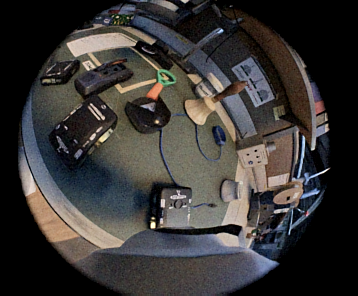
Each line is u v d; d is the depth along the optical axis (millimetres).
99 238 66
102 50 116
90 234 61
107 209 91
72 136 67
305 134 147
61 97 66
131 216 107
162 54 218
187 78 309
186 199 136
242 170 428
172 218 114
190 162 200
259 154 332
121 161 122
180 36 298
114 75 114
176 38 317
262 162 342
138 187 127
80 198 73
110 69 118
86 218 69
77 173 79
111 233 80
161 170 157
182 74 298
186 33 285
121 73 124
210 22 161
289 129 308
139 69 180
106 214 88
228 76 401
